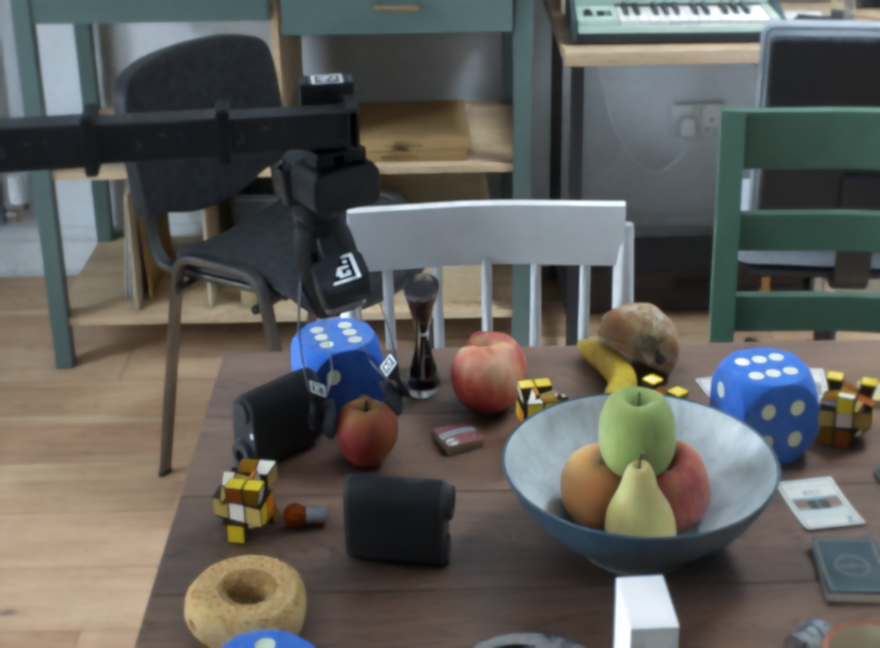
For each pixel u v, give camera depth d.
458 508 1.427
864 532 1.376
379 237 1.815
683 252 3.833
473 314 3.481
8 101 3.881
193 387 3.401
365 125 3.461
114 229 4.012
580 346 1.720
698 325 3.680
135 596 2.627
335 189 1.317
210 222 3.503
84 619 2.565
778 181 2.763
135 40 3.824
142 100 2.803
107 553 2.758
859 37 2.626
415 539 1.313
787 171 2.751
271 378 1.700
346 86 1.313
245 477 1.386
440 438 1.537
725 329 2.005
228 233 2.979
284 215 3.045
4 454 3.119
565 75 3.875
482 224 1.826
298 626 1.219
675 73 3.877
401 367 1.721
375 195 1.344
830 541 1.343
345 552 1.359
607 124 3.928
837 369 1.698
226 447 1.548
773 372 1.487
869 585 1.278
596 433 1.445
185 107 2.929
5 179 3.962
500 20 3.184
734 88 3.895
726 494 1.370
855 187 2.734
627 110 3.914
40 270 4.045
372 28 3.186
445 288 3.515
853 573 1.298
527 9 3.192
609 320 1.661
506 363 1.571
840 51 2.635
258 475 1.383
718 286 1.989
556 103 3.786
